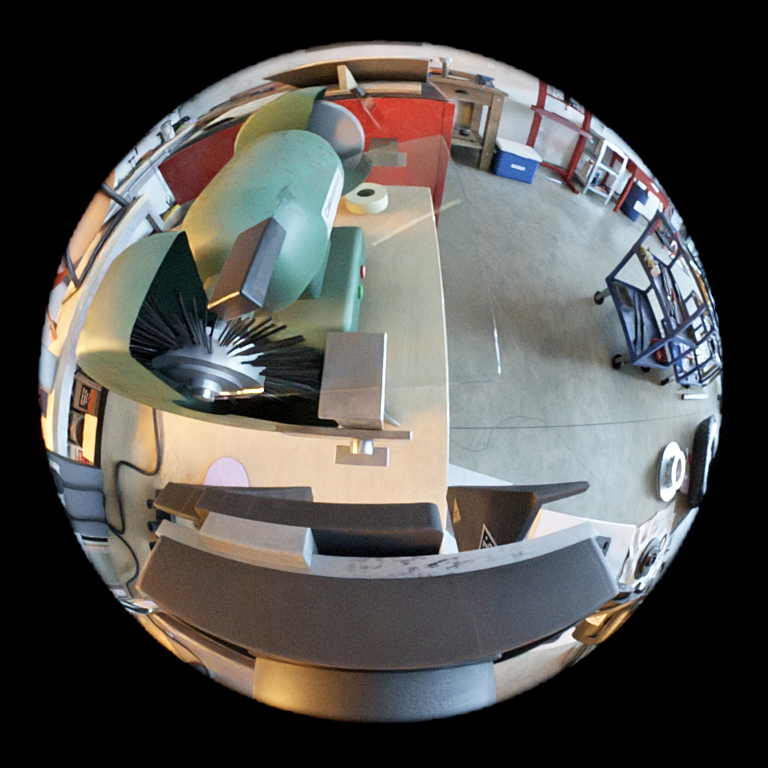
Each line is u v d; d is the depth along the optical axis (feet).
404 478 0.908
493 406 3.621
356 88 0.514
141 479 0.894
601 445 3.341
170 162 0.998
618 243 4.875
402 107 0.954
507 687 1.775
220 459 0.927
